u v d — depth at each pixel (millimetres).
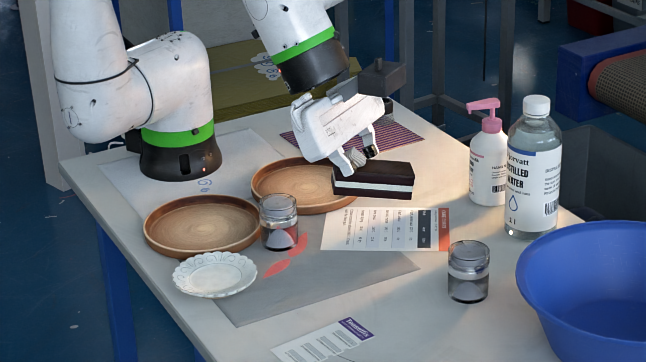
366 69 1700
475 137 2019
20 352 3129
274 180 2142
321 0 1739
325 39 1715
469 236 1952
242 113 3974
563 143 2736
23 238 3683
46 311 3304
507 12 3633
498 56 4942
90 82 1940
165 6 4401
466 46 5060
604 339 1492
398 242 1939
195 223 2008
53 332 3209
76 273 3483
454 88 4648
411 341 1688
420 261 1886
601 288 1760
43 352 3126
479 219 2002
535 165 1861
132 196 2120
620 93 2560
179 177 2161
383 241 1944
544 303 1698
